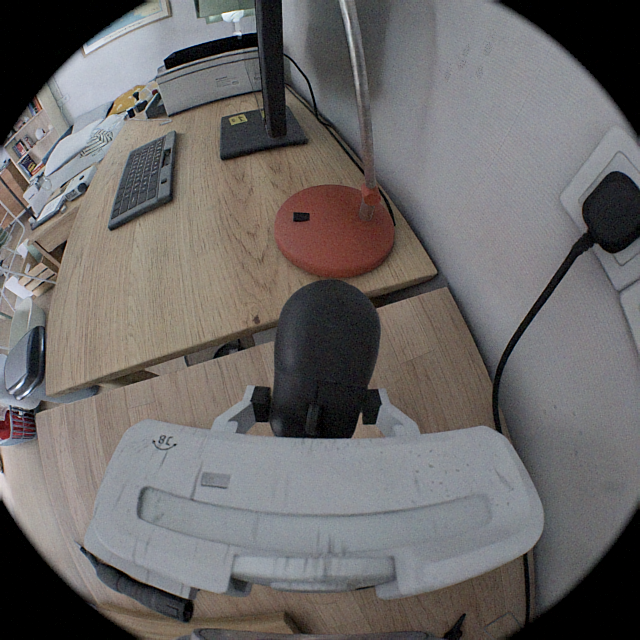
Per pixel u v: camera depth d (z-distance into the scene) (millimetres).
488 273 218
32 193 917
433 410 222
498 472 80
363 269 262
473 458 90
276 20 98
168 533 56
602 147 55
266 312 253
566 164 92
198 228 293
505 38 64
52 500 138
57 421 185
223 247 282
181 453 89
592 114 50
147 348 232
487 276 220
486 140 151
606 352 102
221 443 98
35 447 671
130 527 52
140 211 296
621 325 86
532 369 185
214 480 80
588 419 119
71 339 227
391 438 106
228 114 438
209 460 89
